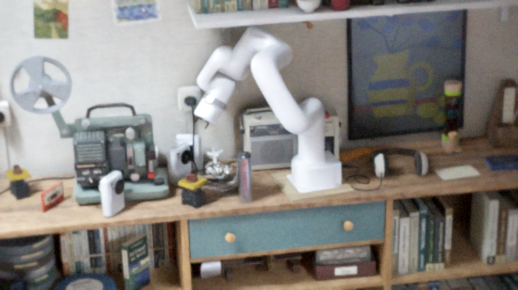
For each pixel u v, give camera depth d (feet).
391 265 11.916
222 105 11.616
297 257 12.097
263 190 11.509
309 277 11.954
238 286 11.816
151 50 11.681
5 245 11.535
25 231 10.849
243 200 11.230
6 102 11.596
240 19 10.946
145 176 11.486
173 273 12.099
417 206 11.801
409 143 12.535
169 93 11.902
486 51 12.339
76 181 11.183
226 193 11.464
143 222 11.027
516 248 12.134
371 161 11.851
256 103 12.117
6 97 11.616
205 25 10.900
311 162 11.374
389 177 11.728
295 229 11.402
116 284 11.917
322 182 11.409
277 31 11.835
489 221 11.912
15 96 10.817
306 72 12.074
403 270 11.958
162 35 11.638
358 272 11.902
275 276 11.989
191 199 11.163
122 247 11.507
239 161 11.067
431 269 12.011
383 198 11.381
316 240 11.494
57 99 11.717
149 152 11.185
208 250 11.326
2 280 11.692
